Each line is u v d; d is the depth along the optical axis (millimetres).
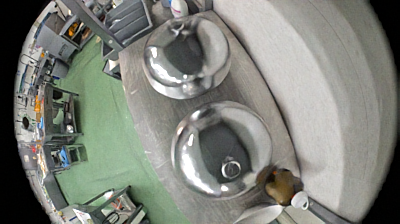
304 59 164
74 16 754
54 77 1310
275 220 863
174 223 1146
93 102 1409
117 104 1398
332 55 100
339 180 113
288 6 125
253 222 231
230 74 331
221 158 202
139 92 327
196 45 239
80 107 1402
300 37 146
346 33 55
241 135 214
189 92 292
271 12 171
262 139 221
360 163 60
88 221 282
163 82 268
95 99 1416
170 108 320
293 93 238
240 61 337
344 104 104
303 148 257
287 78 237
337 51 87
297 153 294
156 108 320
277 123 311
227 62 292
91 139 1323
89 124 1358
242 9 243
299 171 286
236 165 171
